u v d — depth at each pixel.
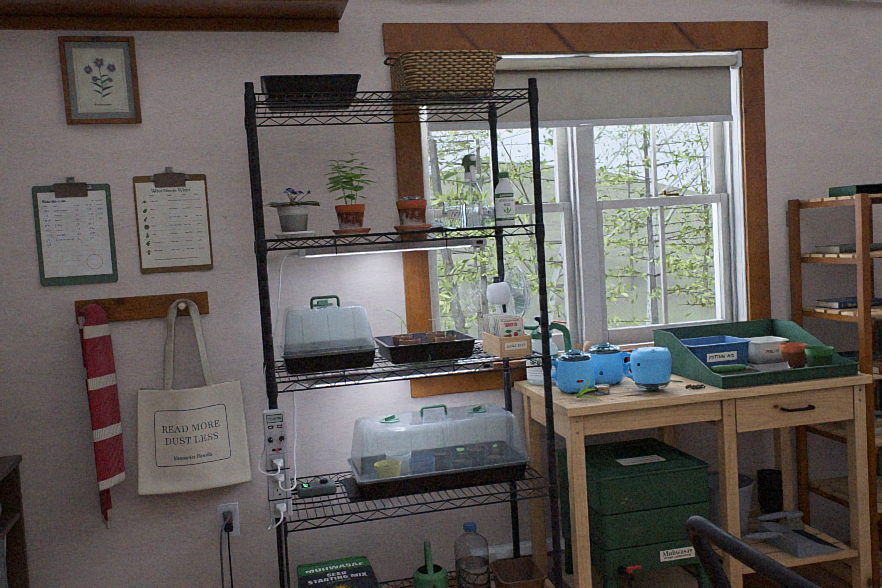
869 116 3.351
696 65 3.147
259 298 2.726
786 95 3.260
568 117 3.068
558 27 3.005
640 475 2.621
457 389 2.995
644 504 2.632
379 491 2.513
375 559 2.974
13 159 2.633
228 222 2.794
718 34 3.154
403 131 2.898
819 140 3.305
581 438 2.562
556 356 2.924
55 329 2.687
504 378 2.938
